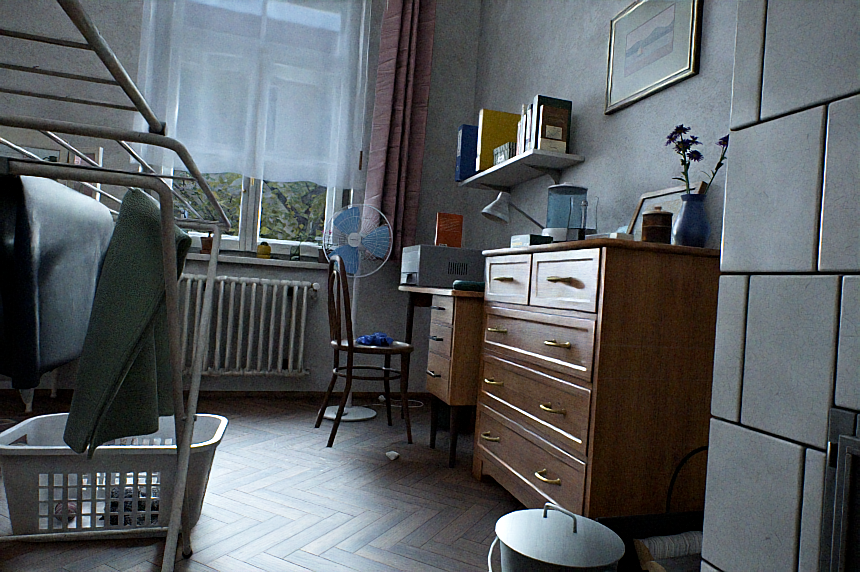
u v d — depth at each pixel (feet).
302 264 11.476
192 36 11.390
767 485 2.668
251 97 10.977
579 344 5.201
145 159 10.390
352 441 8.669
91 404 3.074
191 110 10.881
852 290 2.349
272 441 8.382
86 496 5.801
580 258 5.254
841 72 2.457
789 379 2.596
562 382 5.411
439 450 8.505
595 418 4.898
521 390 6.259
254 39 10.934
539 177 9.420
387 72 11.205
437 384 8.080
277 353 11.496
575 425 5.174
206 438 6.133
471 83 12.687
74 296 3.494
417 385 12.411
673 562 4.216
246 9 10.747
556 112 8.040
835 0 2.506
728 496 2.879
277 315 11.484
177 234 3.118
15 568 4.471
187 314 10.496
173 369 3.288
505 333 6.727
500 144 9.574
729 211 2.997
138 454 4.981
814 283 2.511
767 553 2.644
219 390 11.169
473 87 12.703
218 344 10.666
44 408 9.367
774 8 2.812
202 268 11.040
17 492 4.807
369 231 11.204
